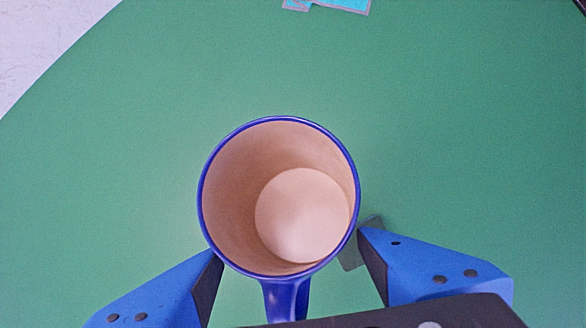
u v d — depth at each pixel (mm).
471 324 66
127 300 109
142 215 595
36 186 633
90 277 605
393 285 108
